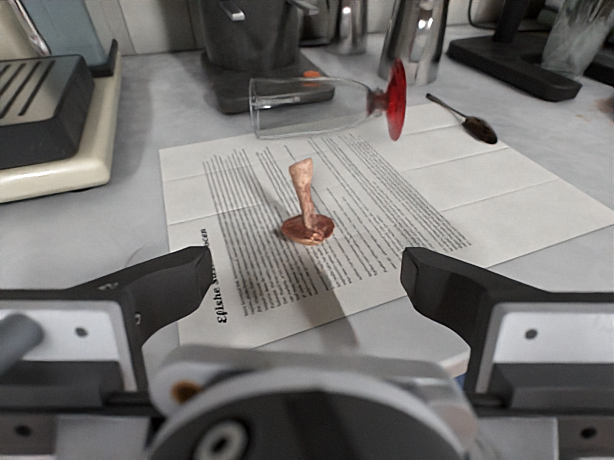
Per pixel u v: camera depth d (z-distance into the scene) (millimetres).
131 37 535
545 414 69
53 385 68
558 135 357
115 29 521
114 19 513
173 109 399
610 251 233
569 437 70
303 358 58
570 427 69
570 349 75
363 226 249
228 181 290
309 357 58
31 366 74
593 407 70
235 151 326
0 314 72
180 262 126
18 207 265
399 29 425
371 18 646
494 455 61
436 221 253
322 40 624
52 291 80
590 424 69
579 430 69
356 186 285
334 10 523
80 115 279
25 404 70
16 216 257
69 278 213
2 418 68
